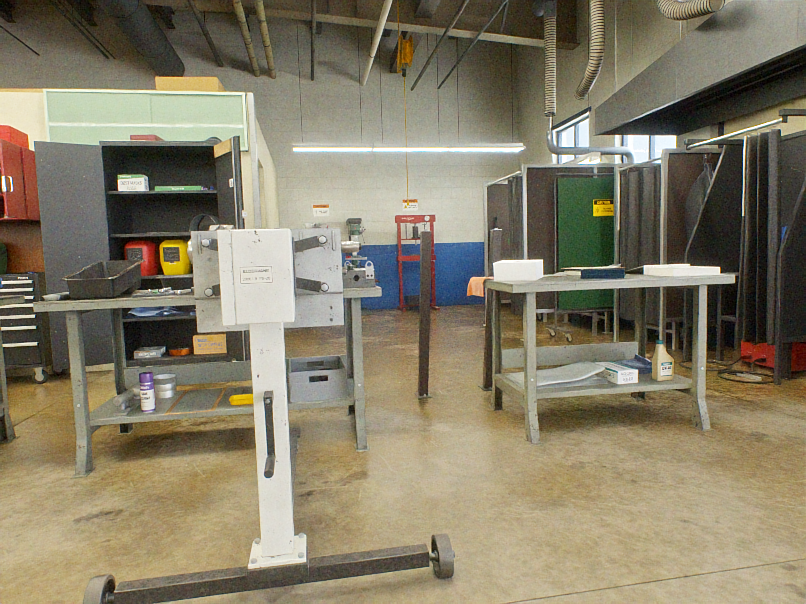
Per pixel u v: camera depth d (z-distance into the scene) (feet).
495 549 5.741
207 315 5.395
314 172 30.605
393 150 26.573
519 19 24.619
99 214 13.478
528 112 30.911
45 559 5.828
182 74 28.836
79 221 13.255
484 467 7.936
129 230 15.328
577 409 10.657
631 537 5.893
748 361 14.119
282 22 29.683
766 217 12.115
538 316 24.196
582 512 6.487
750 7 11.596
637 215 16.934
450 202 32.108
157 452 9.001
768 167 11.758
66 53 27.966
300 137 30.323
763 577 5.113
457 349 17.702
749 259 12.439
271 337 4.749
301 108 30.211
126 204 15.175
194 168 15.774
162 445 9.337
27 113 15.197
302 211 30.658
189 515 6.732
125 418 8.446
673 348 16.393
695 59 13.281
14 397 13.114
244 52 29.463
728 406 10.537
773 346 13.293
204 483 7.686
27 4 27.478
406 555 5.160
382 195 31.375
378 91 30.873
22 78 27.706
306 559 4.904
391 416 10.589
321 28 29.293
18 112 15.156
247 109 16.205
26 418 11.266
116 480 7.892
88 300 7.848
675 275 9.123
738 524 6.094
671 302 15.741
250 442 9.346
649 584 5.063
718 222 14.795
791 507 6.445
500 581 5.182
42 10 27.624
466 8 24.161
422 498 6.994
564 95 26.576
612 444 8.699
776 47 11.008
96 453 9.046
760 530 5.951
